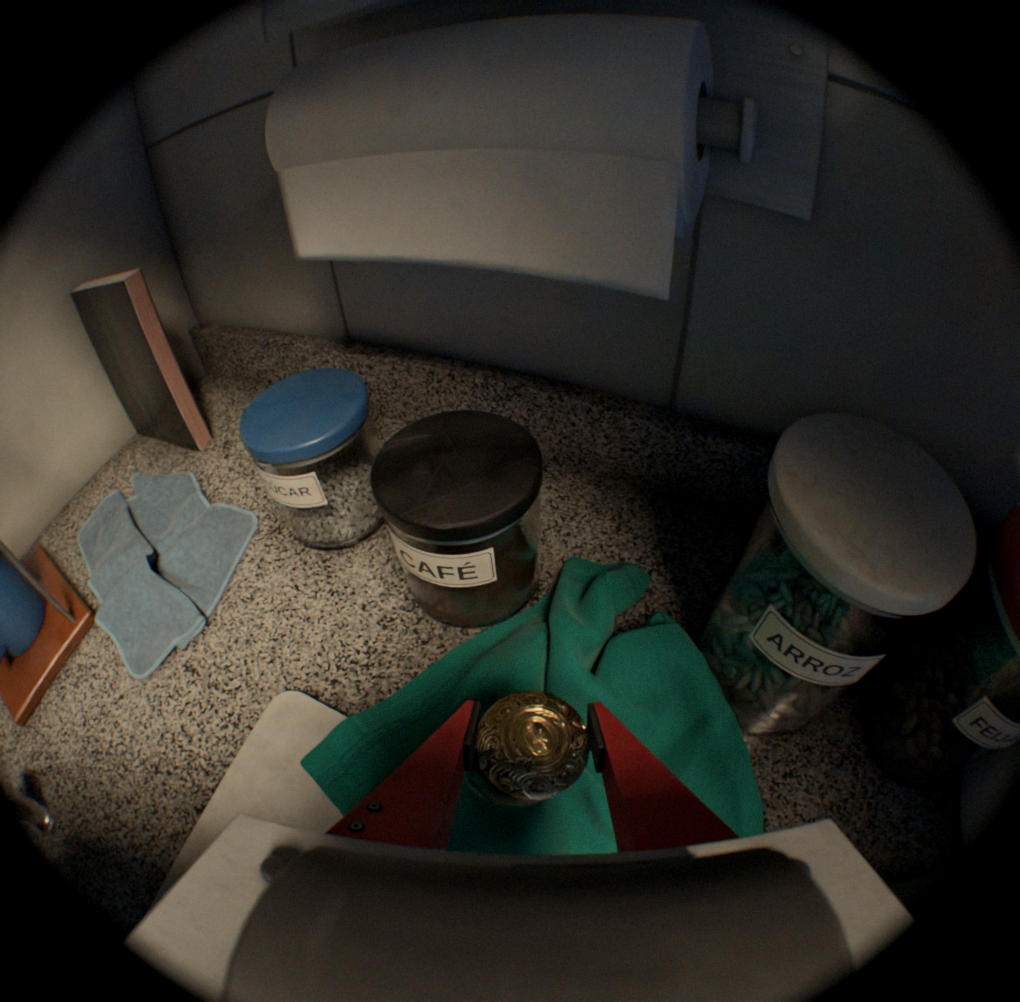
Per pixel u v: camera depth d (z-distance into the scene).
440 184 0.195
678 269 0.287
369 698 0.300
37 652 0.297
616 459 0.397
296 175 0.216
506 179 0.182
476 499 0.261
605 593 0.304
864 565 0.154
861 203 0.195
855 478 0.183
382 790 0.107
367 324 0.441
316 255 0.254
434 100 0.161
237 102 0.297
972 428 0.240
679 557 0.360
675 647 0.273
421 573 0.292
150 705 0.290
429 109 0.165
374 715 0.285
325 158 0.202
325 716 0.281
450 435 0.296
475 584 0.290
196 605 0.345
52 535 0.410
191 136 0.338
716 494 0.373
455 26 0.152
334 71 0.170
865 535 0.163
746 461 0.339
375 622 0.338
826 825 0.058
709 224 0.255
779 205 0.220
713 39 0.162
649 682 0.273
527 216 0.192
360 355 0.442
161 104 0.311
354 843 0.062
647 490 0.406
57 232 0.317
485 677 0.280
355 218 0.225
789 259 0.245
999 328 0.187
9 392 0.335
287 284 0.445
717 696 0.253
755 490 0.352
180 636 0.321
